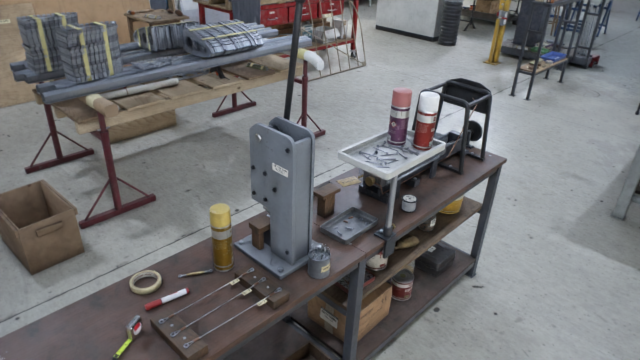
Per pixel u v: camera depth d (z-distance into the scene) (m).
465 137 2.167
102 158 3.858
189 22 3.571
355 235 1.763
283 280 1.565
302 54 3.867
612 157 4.230
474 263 2.705
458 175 2.240
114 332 1.347
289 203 1.498
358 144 1.646
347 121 4.717
